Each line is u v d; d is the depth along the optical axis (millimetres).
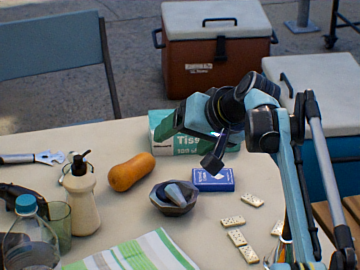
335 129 2852
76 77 3905
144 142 2008
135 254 1620
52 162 1929
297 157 1012
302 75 3161
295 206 940
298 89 3064
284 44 4242
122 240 1686
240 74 3697
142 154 1875
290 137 1036
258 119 1036
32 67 2465
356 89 3069
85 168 1636
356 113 2916
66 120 3563
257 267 1619
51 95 3752
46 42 2463
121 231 1711
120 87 3825
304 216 941
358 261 2092
